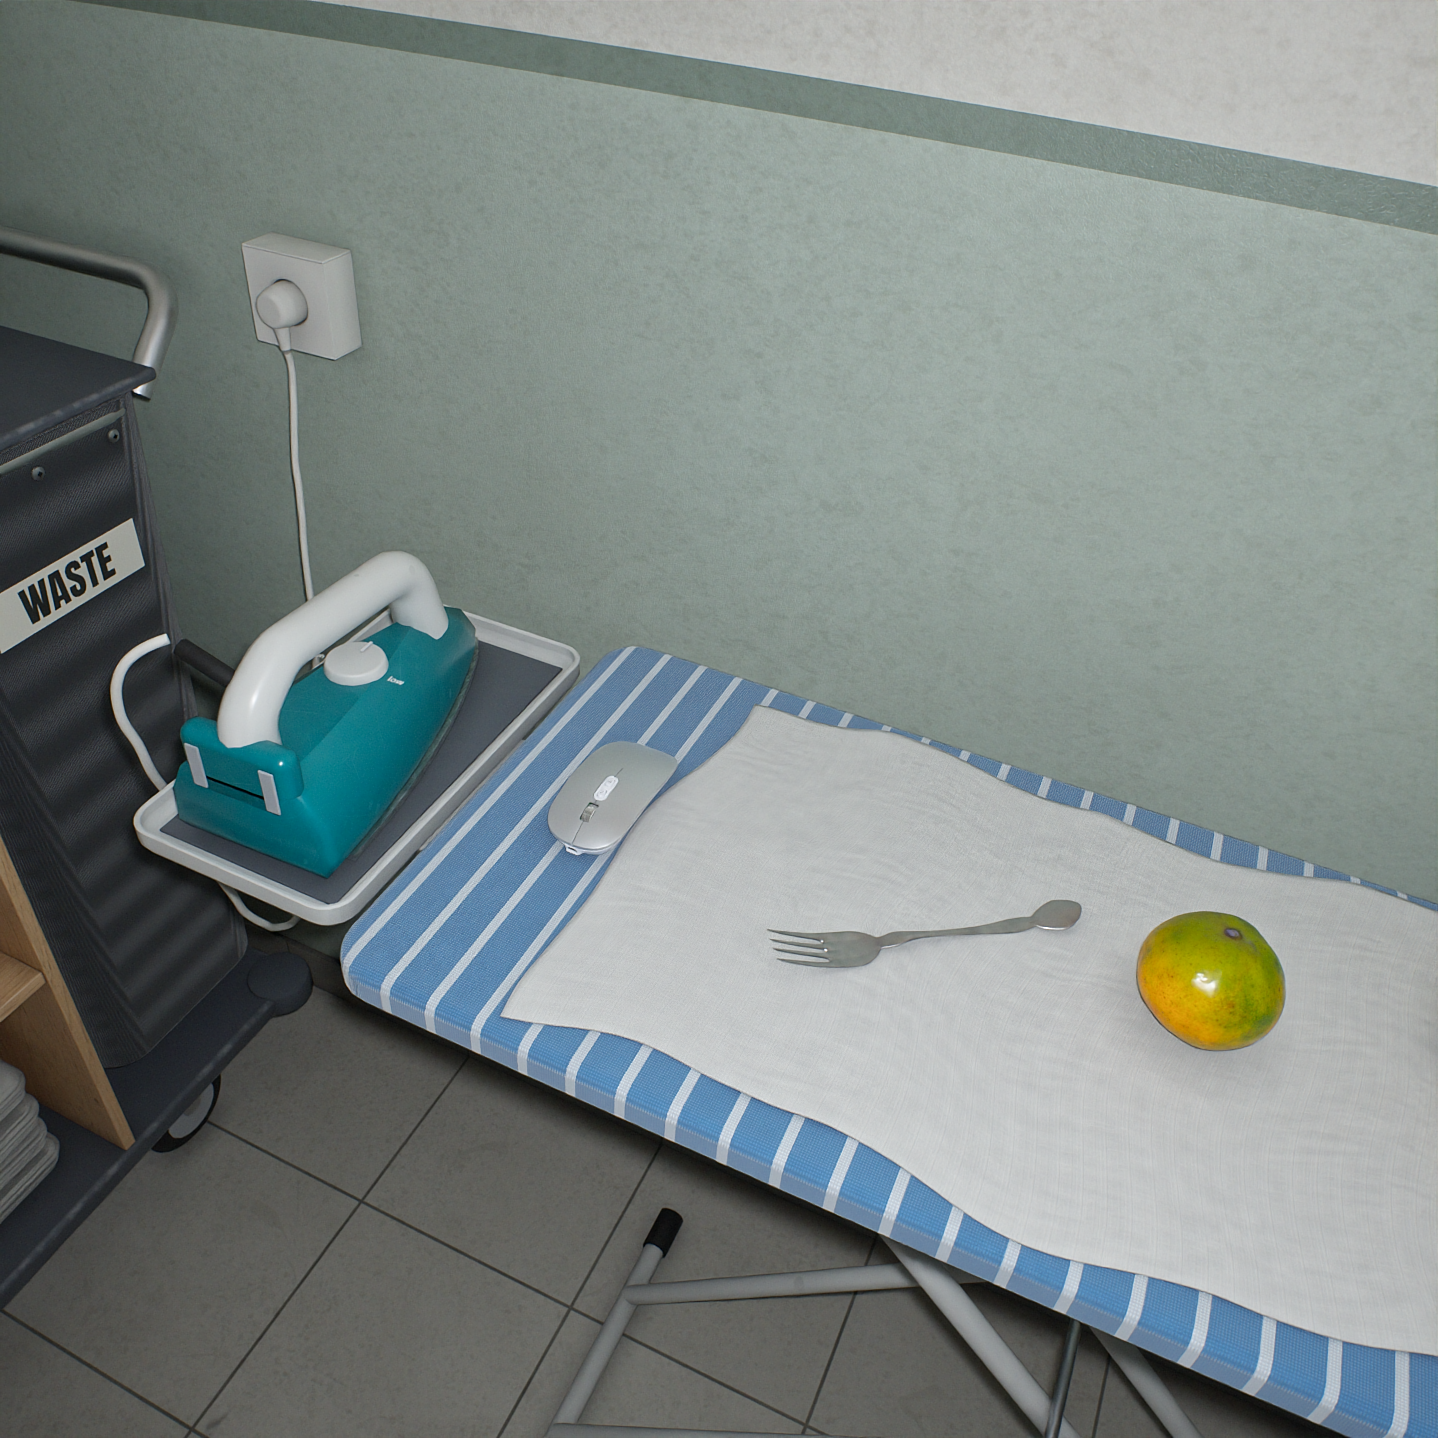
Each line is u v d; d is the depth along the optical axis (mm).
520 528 1083
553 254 913
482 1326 1373
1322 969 721
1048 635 920
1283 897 766
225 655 1382
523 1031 650
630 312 914
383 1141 1548
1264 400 759
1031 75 711
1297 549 803
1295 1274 567
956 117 741
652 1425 1302
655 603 1066
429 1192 1497
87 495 1014
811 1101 625
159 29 945
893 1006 679
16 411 950
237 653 1370
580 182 870
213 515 1251
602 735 849
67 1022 1176
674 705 882
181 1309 1362
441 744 847
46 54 1005
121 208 1067
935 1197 589
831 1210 603
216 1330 1347
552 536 1073
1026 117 725
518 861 749
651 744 845
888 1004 680
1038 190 745
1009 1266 569
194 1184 1482
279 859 742
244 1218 1453
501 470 1054
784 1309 1412
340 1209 1471
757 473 947
